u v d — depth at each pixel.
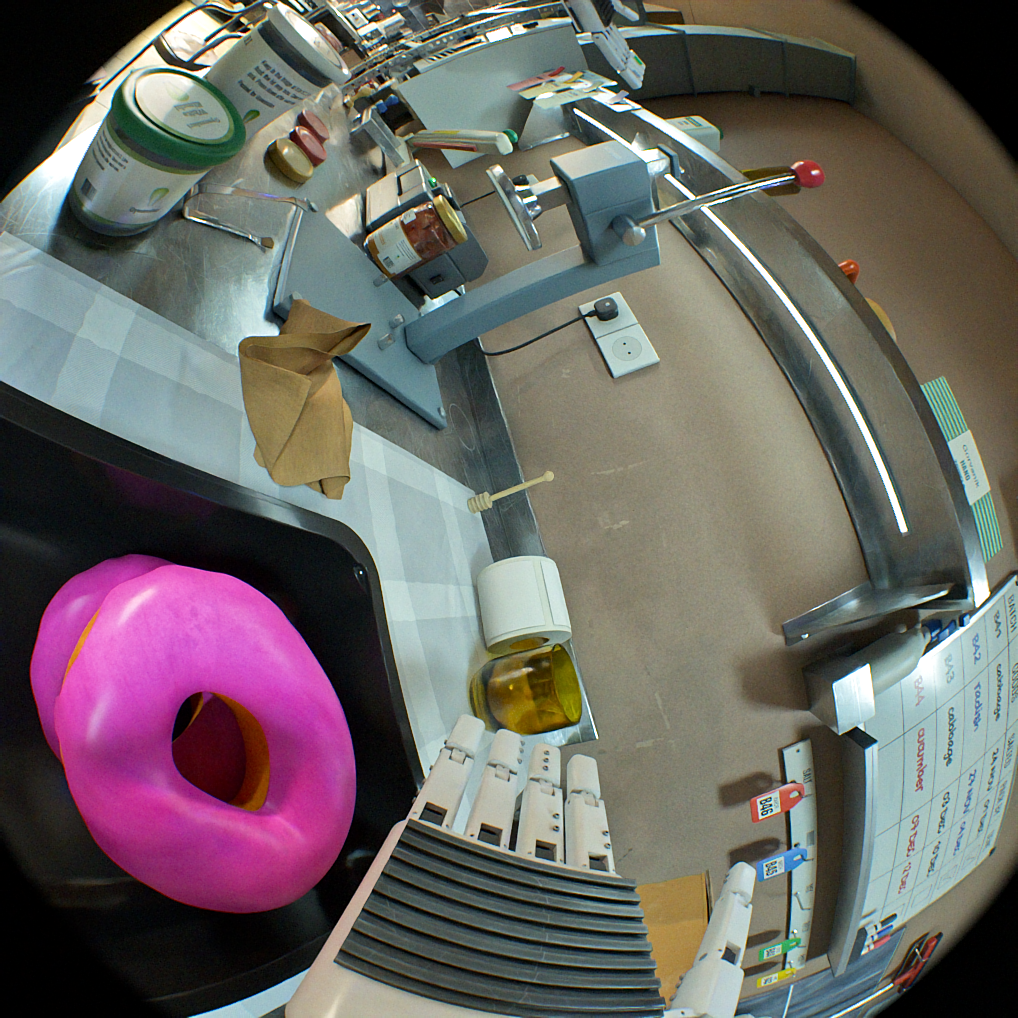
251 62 0.074
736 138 0.620
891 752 0.332
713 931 0.070
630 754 0.507
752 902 0.355
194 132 0.074
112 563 0.080
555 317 0.682
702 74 0.588
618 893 0.074
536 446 0.647
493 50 0.514
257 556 0.153
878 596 0.369
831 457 0.477
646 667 0.528
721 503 0.533
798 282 0.385
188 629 0.067
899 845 0.253
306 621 0.185
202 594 0.076
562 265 0.395
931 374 0.405
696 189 0.490
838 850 0.325
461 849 0.083
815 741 0.408
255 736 0.086
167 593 0.066
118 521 0.089
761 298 0.514
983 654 0.279
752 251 0.454
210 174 0.163
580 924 0.060
